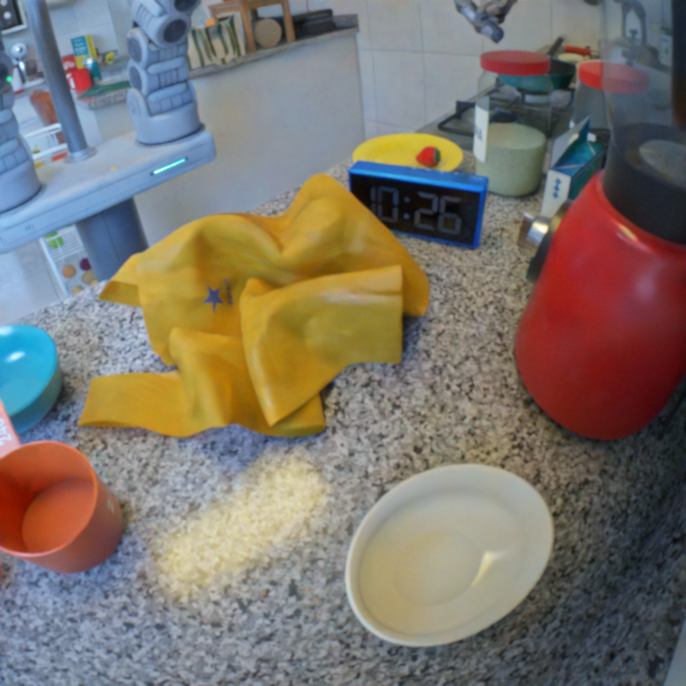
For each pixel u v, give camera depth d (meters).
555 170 0.253
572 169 0.246
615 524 0.067
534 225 0.235
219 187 1.745
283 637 0.108
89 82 1.631
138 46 0.842
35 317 0.420
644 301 0.117
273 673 0.084
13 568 0.161
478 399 0.218
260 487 0.209
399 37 1.737
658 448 0.089
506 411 0.199
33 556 0.137
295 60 1.790
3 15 2.476
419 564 0.126
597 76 0.277
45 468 0.219
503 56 0.395
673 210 0.108
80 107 1.563
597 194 0.170
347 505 0.182
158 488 0.220
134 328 0.380
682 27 0.060
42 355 0.335
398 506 0.153
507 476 0.131
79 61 2.918
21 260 2.265
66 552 0.146
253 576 0.152
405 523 0.150
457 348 0.265
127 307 0.412
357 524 0.168
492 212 0.408
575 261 0.169
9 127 0.760
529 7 1.144
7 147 0.764
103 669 0.091
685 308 0.093
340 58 1.936
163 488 0.219
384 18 1.767
